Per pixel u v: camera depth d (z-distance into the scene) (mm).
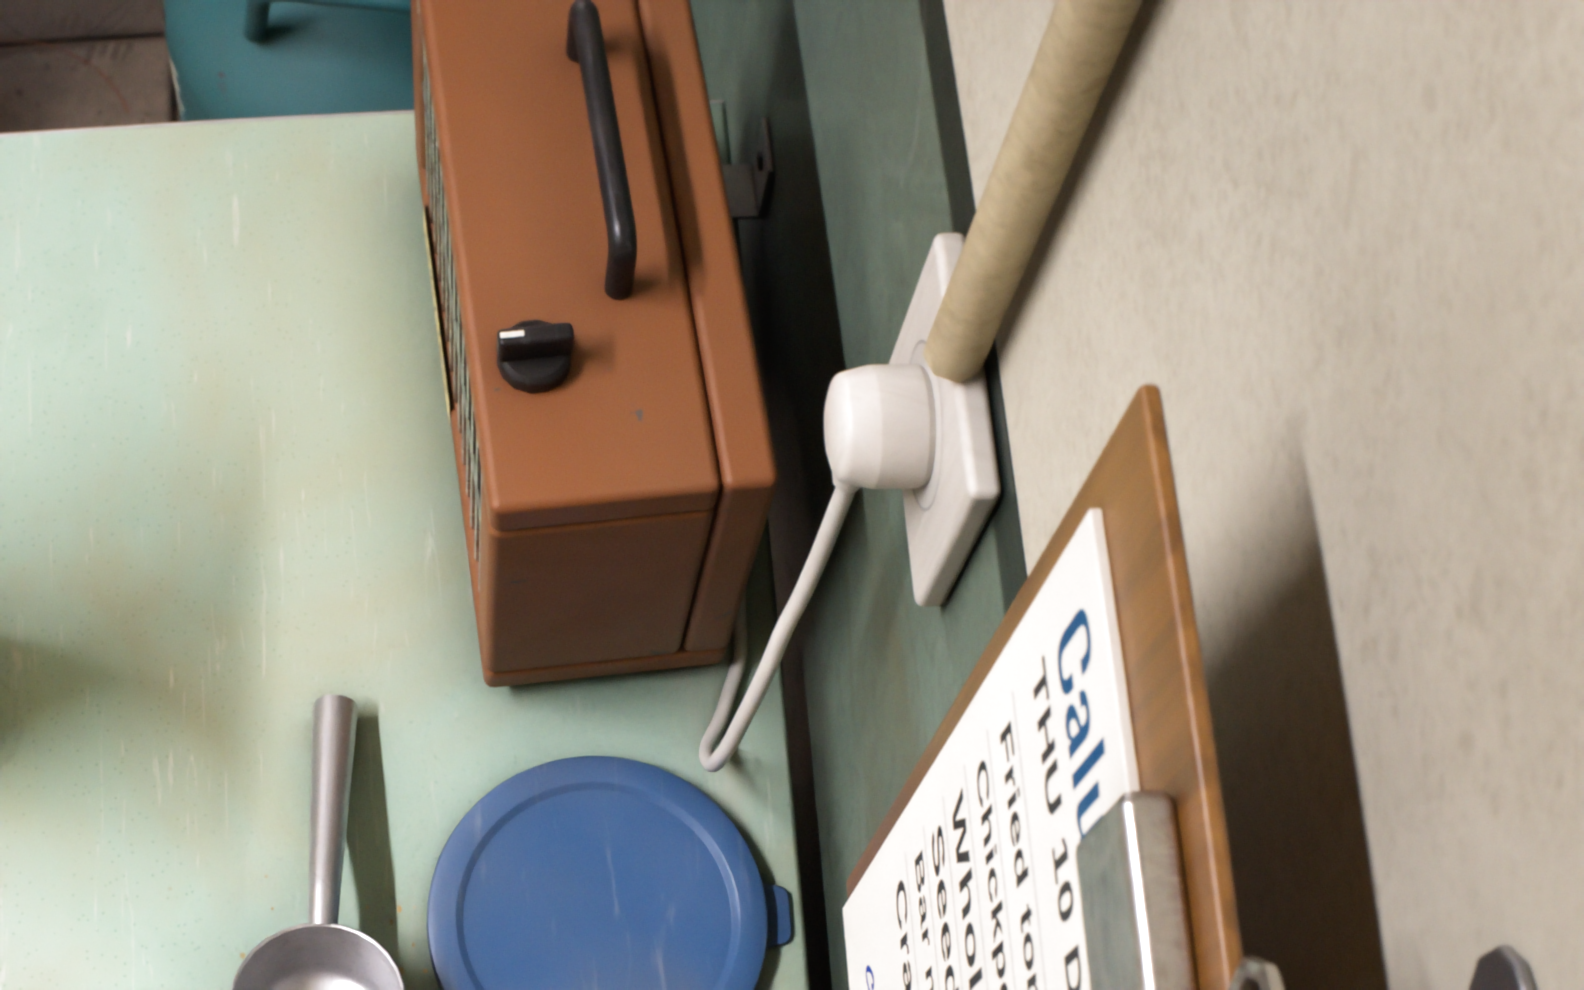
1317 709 409
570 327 773
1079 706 412
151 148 1031
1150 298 489
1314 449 402
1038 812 445
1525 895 328
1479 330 331
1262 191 417
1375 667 381
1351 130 372
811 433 930
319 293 1011
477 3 830
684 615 892
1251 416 433
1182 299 468
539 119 817
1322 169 387
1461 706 348
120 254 1017
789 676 1020
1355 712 391
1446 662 352
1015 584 620
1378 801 383
